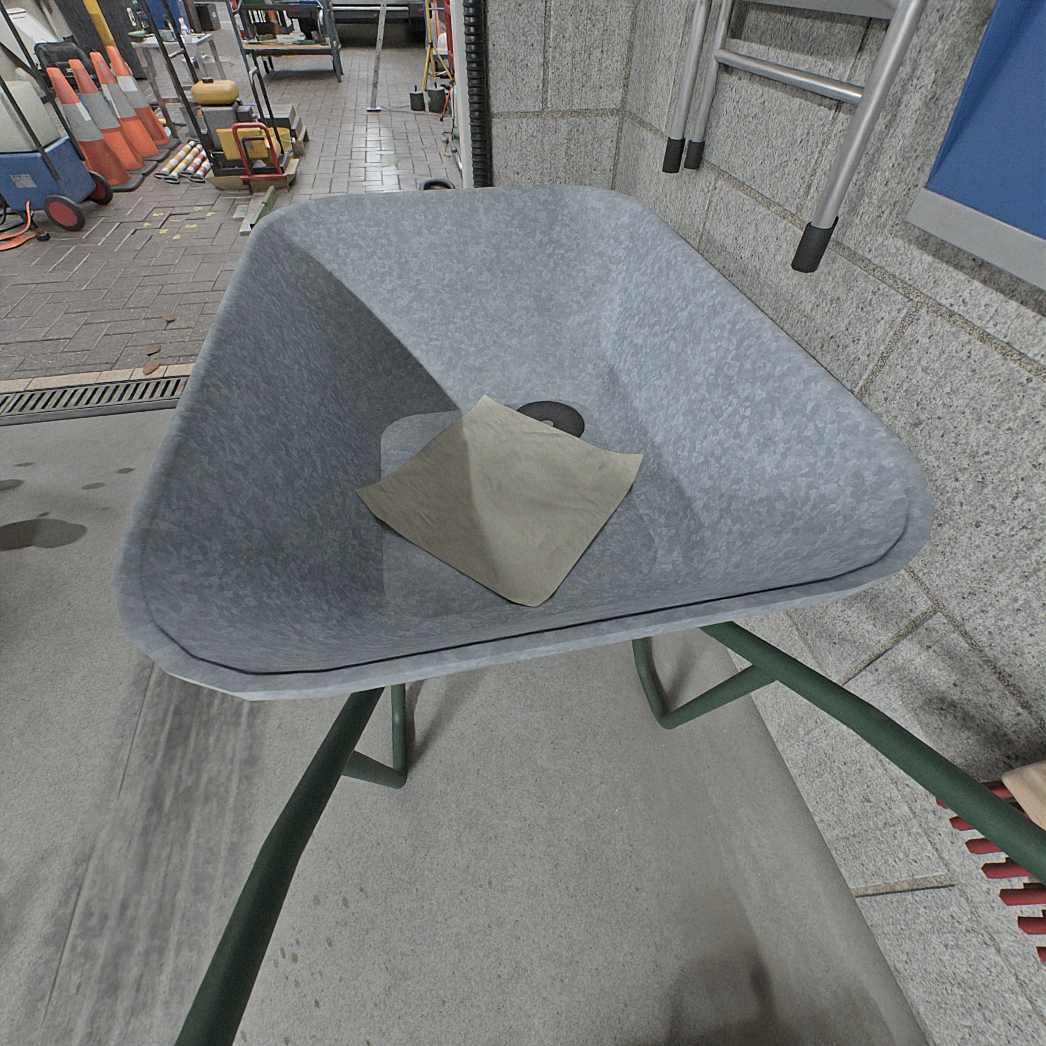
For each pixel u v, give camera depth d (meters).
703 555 0.578
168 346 1.687
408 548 0.638
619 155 1.110
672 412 0.674
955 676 0.509
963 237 0.389
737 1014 0.634
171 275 2.059
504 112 1.019
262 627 0.382
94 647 0.957
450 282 0.846
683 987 0.650
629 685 0.919
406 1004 0.637
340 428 0.700
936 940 0.581
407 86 5.058
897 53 0.425
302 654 0.355
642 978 0.656
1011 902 0.395
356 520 0.632
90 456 1.317
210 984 0.266
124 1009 0.631
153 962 0.660
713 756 0.839
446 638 0.414
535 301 0.866
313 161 3.205
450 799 0.792
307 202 0.807
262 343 0.599
